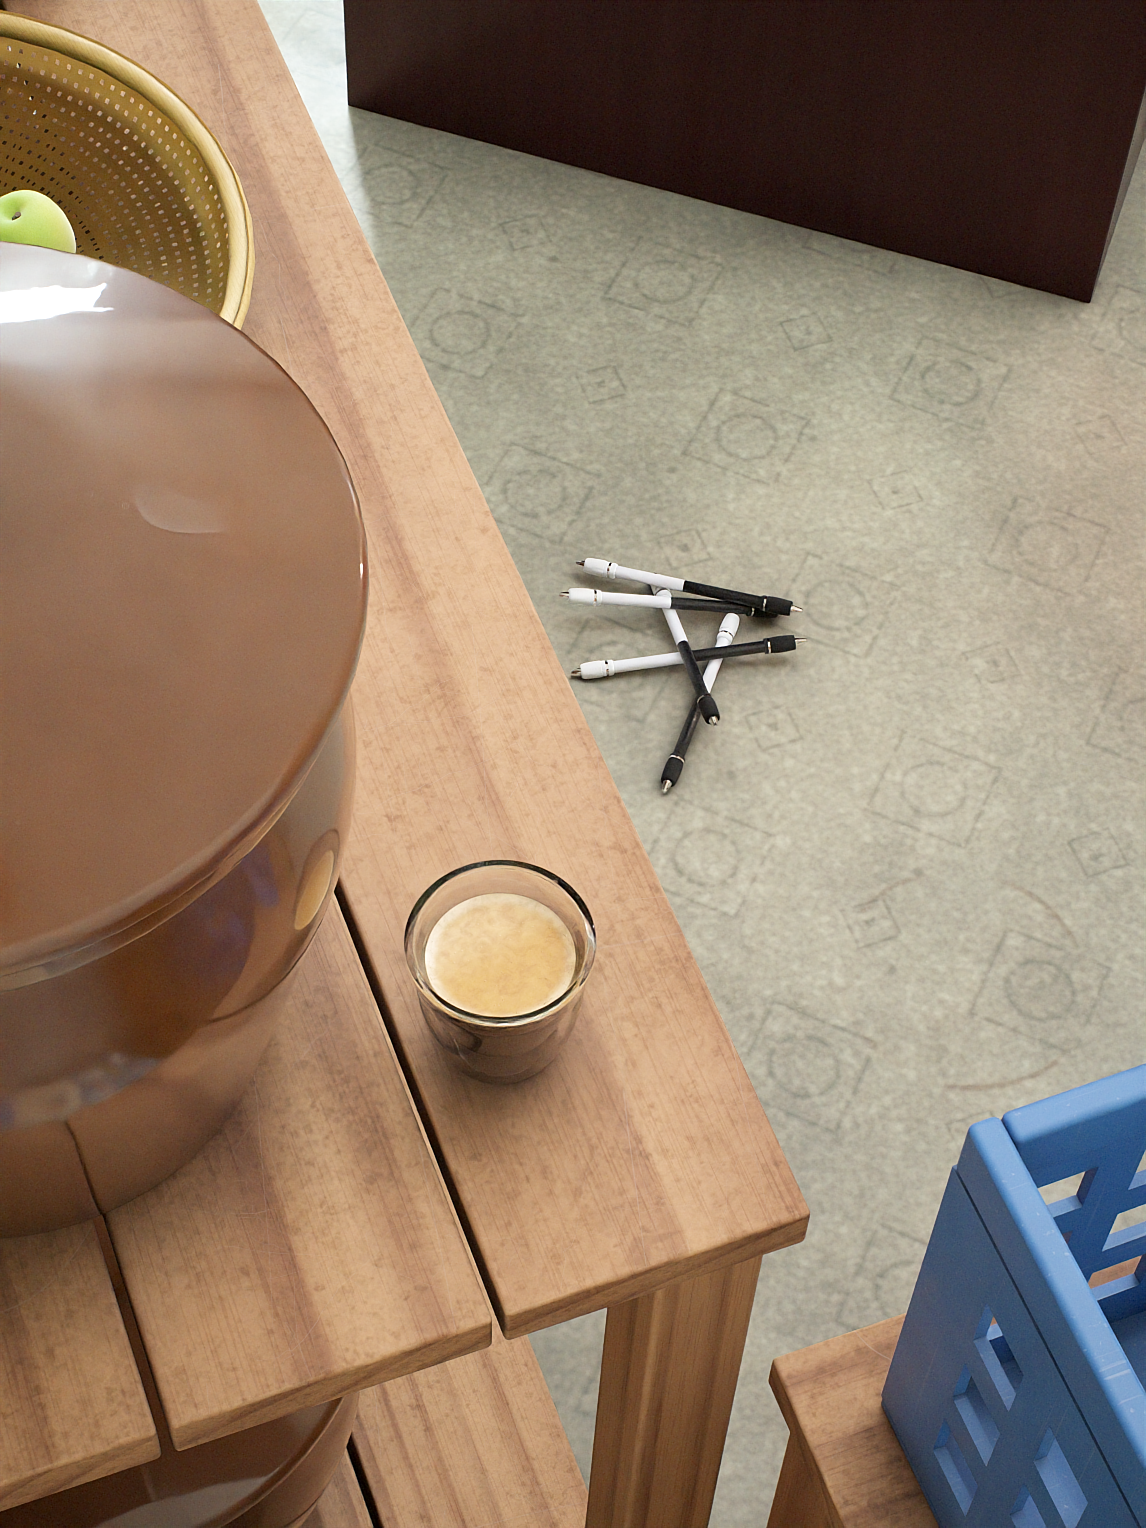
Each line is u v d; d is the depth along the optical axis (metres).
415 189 2.075
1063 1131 0.909
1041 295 2.036
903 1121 1.658
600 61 2.004
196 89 1.233
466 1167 0.946
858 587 1.880
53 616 0.750
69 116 1.198
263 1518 1.273
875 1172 1.638
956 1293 0.965
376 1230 0.932
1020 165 1.953
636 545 1.894
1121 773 1.803
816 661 1.844
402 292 2.016
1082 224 1.976
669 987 0.987
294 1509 1.293
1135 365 2.001
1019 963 1.721
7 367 0.800
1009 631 1.864
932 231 2.027
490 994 0.921
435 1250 0.929
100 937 0.726
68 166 1.188
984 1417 1.085
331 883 0.845
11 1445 0.886
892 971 1.715
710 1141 0.954
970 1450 1.001
